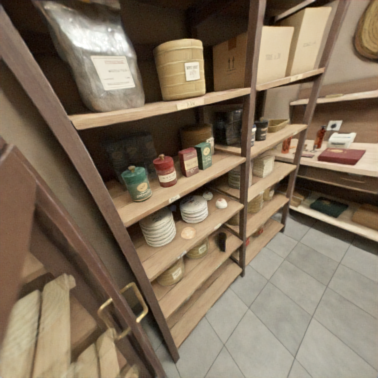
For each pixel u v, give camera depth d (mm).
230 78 909
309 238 1793
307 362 1099
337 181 1437
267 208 1547
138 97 593
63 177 760
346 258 1591
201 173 808
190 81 661
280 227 1791
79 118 415
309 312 1281
